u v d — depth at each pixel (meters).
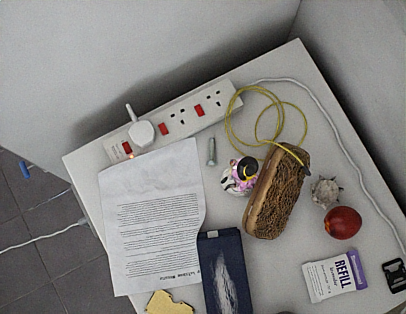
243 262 0.968
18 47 0.708
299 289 0.998
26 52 0.731
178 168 1.048
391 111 0.942
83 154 1.057
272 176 0.925
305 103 1.071
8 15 0.628
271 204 0.946
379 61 0.892
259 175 0.943
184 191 1.037
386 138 1.020
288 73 1.084
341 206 0.982
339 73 1.085
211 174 1.045
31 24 0.672
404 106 0.885
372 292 0.994
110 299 1.958
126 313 1.947
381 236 1.015
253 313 0.963
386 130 1.002
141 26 0.837
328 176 1.041
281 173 0.934
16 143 1.025
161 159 1.049
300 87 1.078
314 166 1.045
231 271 0.964
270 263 1.009
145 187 1.040
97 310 1.950
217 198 1.035
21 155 1.101
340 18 0.952
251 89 1.063
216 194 1.037
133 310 1.948
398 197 1.104
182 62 1.076
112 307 1.952
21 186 2.049
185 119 1.034
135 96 1.123
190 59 1.082
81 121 1.098
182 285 1.001
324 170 1.043
